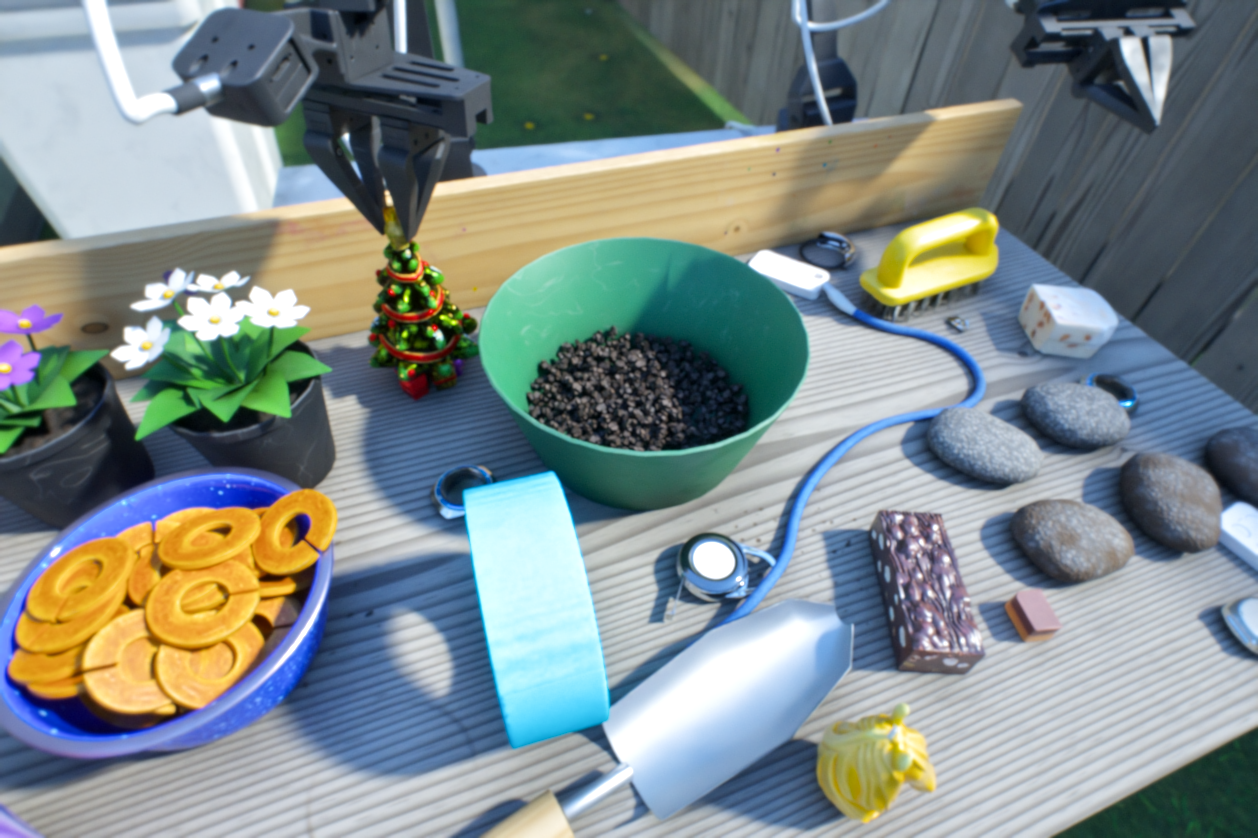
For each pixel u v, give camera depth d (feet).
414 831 1.128
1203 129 4.082
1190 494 1.536
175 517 1.292
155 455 1.644
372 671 1.307
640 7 11.162
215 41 1.027
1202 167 4.136
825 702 1.297
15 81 4.001
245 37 1.017
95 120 4.287
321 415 1.512
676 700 1.269
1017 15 5.018
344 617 1.379
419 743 1.222
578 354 1.801
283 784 1.169
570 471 1.468
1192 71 4.062
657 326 1.897
